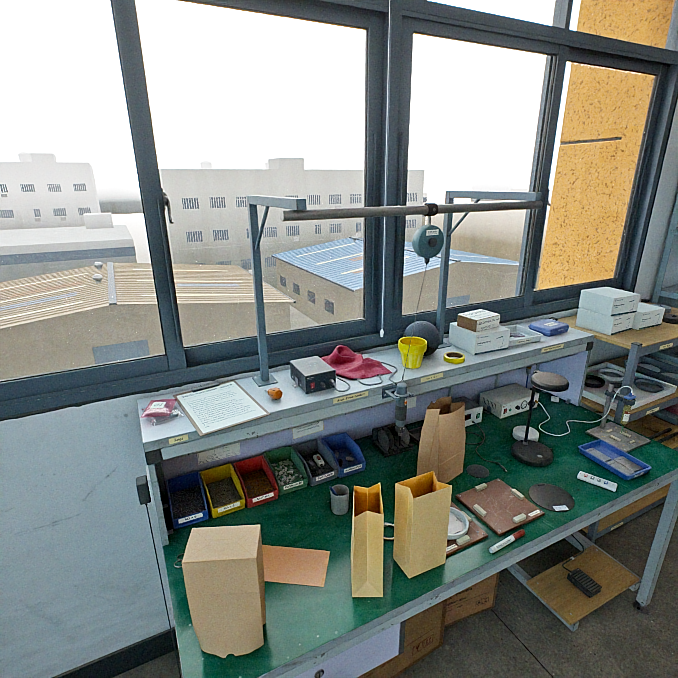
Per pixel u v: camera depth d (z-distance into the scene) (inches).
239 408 52.51
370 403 58.42
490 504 56.32
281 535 52.22
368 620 42.01
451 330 72.62
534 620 74.35
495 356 67.68
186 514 54.58
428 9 57.76
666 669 66.74
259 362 59.33
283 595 44.63
